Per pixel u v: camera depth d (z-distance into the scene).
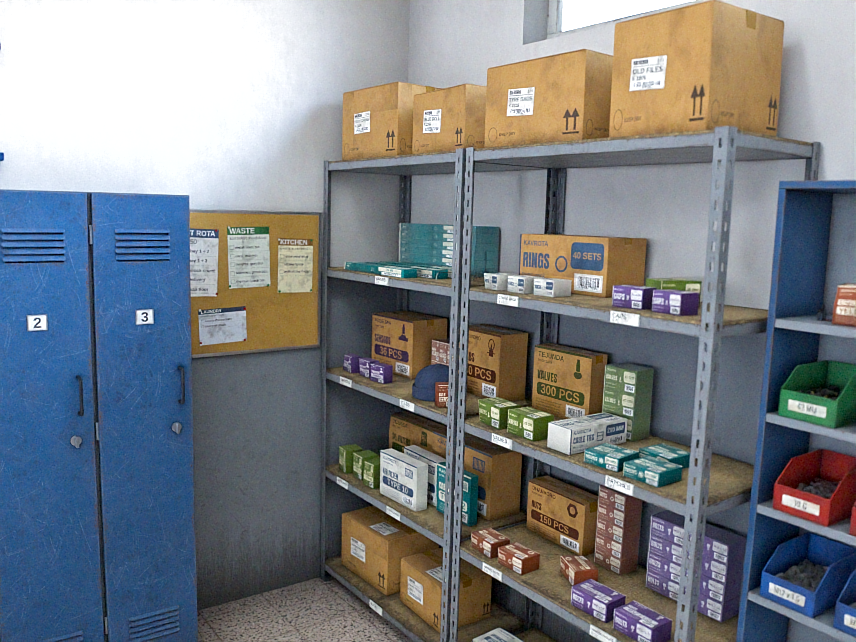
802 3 2.087
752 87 1.991
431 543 3.467
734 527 2.361
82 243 2.400
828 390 1.935
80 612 2.538
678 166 2.452
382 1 3.508
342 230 3.540
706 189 2.374
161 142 3.007
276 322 3.379
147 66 2.937
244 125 3.199
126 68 2.893
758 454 1.992
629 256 2.470
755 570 2.047
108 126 2.882
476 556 2.695
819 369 2.041
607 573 2.579
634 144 2.031
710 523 2.431
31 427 2.378
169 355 2.611
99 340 2.468
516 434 2.534
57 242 2.356
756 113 2.017
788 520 1.935
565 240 2.542
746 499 2.071
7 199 2.258
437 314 3.563
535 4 3.012
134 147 2.949
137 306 2.527
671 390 2.527
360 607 3.429
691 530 1.950
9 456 2.350
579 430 2.344
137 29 2.897
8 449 2.346
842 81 2.014
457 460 2.742
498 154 2.473
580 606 2.329
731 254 2.318
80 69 2.797
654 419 2.590
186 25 3.004
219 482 3.337
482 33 3.188
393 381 3.310
